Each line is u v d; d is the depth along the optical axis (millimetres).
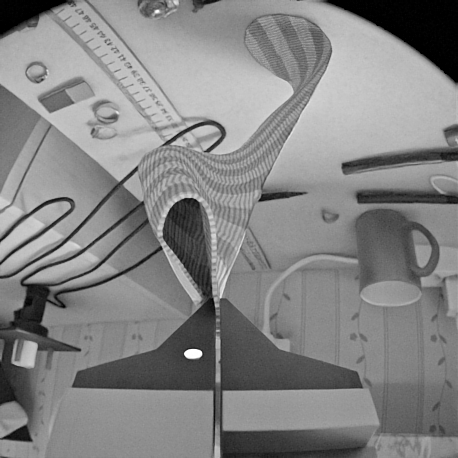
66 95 207
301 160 283
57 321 720
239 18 134
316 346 495
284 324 525
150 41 161
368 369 451
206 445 70
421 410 401
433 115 168
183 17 137
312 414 74
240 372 87
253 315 552
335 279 501
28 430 690
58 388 721
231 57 174
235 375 86
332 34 130
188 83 206
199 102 227
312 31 130
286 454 78
